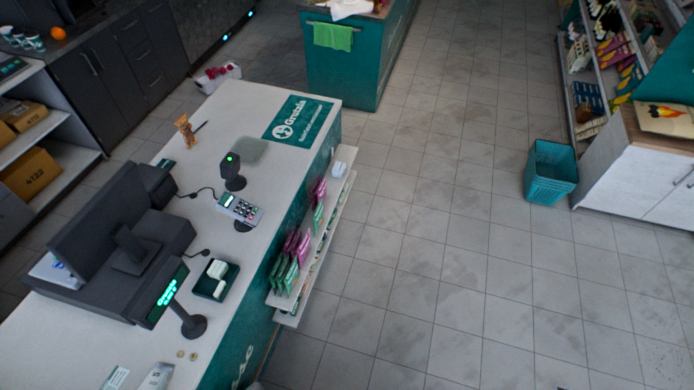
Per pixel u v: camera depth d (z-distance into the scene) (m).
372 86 3.249
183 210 1.572
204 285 1.353
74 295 1.204
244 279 1.374
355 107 3.482
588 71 3.763
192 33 3.586
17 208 2.364
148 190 1.461
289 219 1.681
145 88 3.176
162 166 1.717
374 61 3.056
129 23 2.862
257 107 2.036
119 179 1.079
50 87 2.438
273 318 1.748
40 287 1.219
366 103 3.409
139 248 1.252
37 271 1.246
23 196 2.507
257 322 1.591
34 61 2.275
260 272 1.477
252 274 1.399
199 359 1.191
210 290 1.341
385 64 3.369
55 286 1.223
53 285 1.225
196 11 3.566
